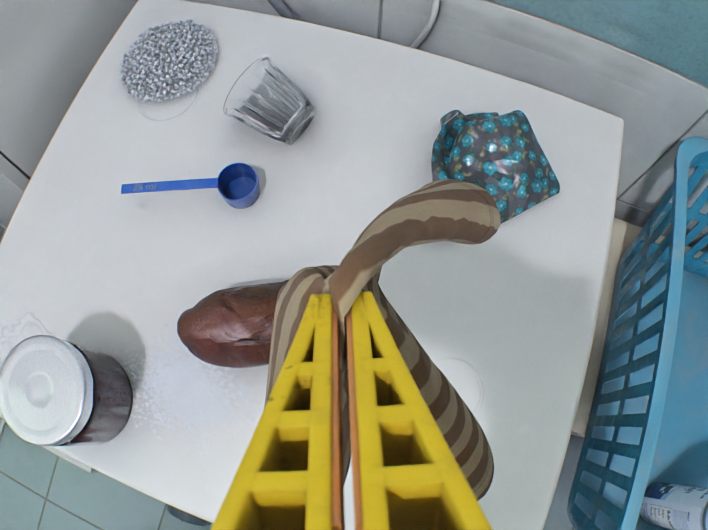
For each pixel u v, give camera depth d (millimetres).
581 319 459
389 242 111
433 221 136
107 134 511
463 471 165
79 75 577
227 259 473
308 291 122
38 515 1151
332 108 518
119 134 511
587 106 525
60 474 1187
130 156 503
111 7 582
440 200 152
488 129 459
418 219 130
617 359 688
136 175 497
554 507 1181
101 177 497
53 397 344
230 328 395
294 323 135
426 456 65
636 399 671
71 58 549
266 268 471
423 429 68
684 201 490
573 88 574
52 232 480
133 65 529
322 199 490
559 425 432
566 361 448
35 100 515
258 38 545
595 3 442
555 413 436
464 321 459
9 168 512
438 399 138
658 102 532
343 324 92
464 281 469
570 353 451
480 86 528
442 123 498
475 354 450
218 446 426
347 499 415
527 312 461
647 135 595
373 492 59
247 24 551
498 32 534
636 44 468
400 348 118
